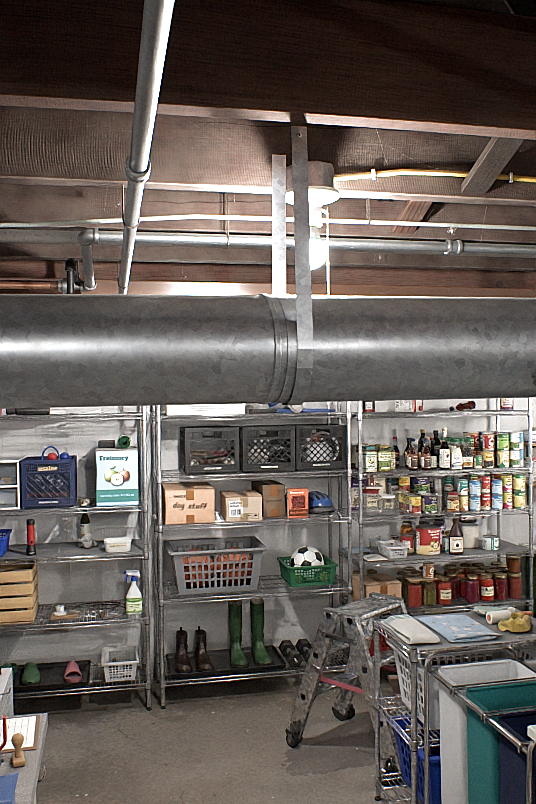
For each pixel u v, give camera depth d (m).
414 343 1.197
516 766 2.291
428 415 5.265
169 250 2.290
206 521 4.516
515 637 3.105
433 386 1.238
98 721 4.272
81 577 4.832
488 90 1.183
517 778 2.285
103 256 2.249
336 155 1.555
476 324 1.227
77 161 1.446
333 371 1.180
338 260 2.402
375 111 1.144
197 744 3.973
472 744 2.582
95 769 3.705
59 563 4.804
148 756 3.841
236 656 4.679
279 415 4.811
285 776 3.619
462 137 1.613
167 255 2.289
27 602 4.301
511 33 1.192
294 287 2.870
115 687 4.785
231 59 1.097
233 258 2.332
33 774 1.849
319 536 5.162
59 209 1.831
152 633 4.928
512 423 5.463
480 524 5.412
